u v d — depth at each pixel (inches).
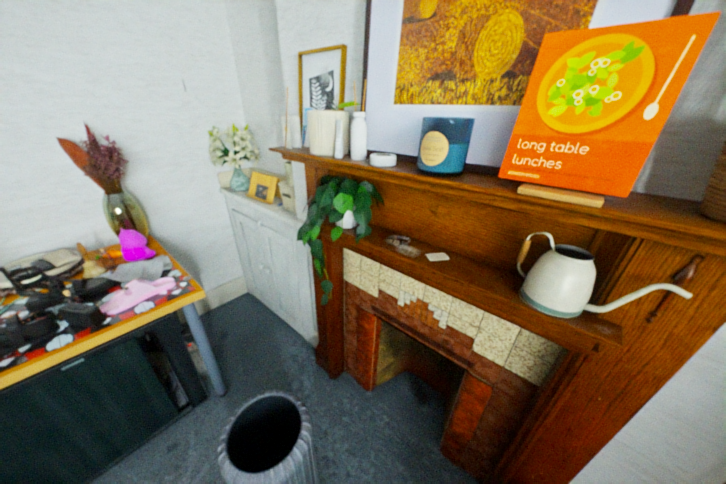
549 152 18.71
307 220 36.68
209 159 67.23
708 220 15.02
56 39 43.74
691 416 22.78
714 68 16.05
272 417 41.62
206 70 60.50
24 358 31.45
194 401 53.44
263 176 62.11
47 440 36.78
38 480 37.60
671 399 23.29
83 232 54.11
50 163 47.73
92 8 45.44
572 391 25.94
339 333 55.08
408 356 60.37
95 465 42.86
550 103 18.23
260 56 57.09
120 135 53.39
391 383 60.30
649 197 18.87
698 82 16.60
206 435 50.28
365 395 57.70
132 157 55.91
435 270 28.34
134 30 50.00
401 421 53.03
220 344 69.41
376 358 53.91
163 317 43.65
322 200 33.38
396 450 48.54
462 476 45.25
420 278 32.02
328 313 50.83
